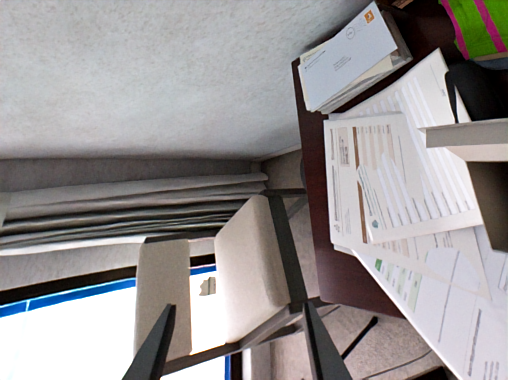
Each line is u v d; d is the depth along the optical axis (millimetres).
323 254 635
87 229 1655
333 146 673
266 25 753
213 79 1009
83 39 745
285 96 1203
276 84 1088
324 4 696
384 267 523
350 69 617
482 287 414
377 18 591
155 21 703
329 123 699
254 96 1177
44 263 1626
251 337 1466
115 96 1074
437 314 451
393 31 596
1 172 1705
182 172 2135
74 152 1739
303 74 735
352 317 1523
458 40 506
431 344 454
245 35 786
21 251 1522
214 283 2014
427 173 497
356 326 1498
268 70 981
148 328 1413
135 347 1375
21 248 1514
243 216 1603
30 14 647
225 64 920
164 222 1860
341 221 612
